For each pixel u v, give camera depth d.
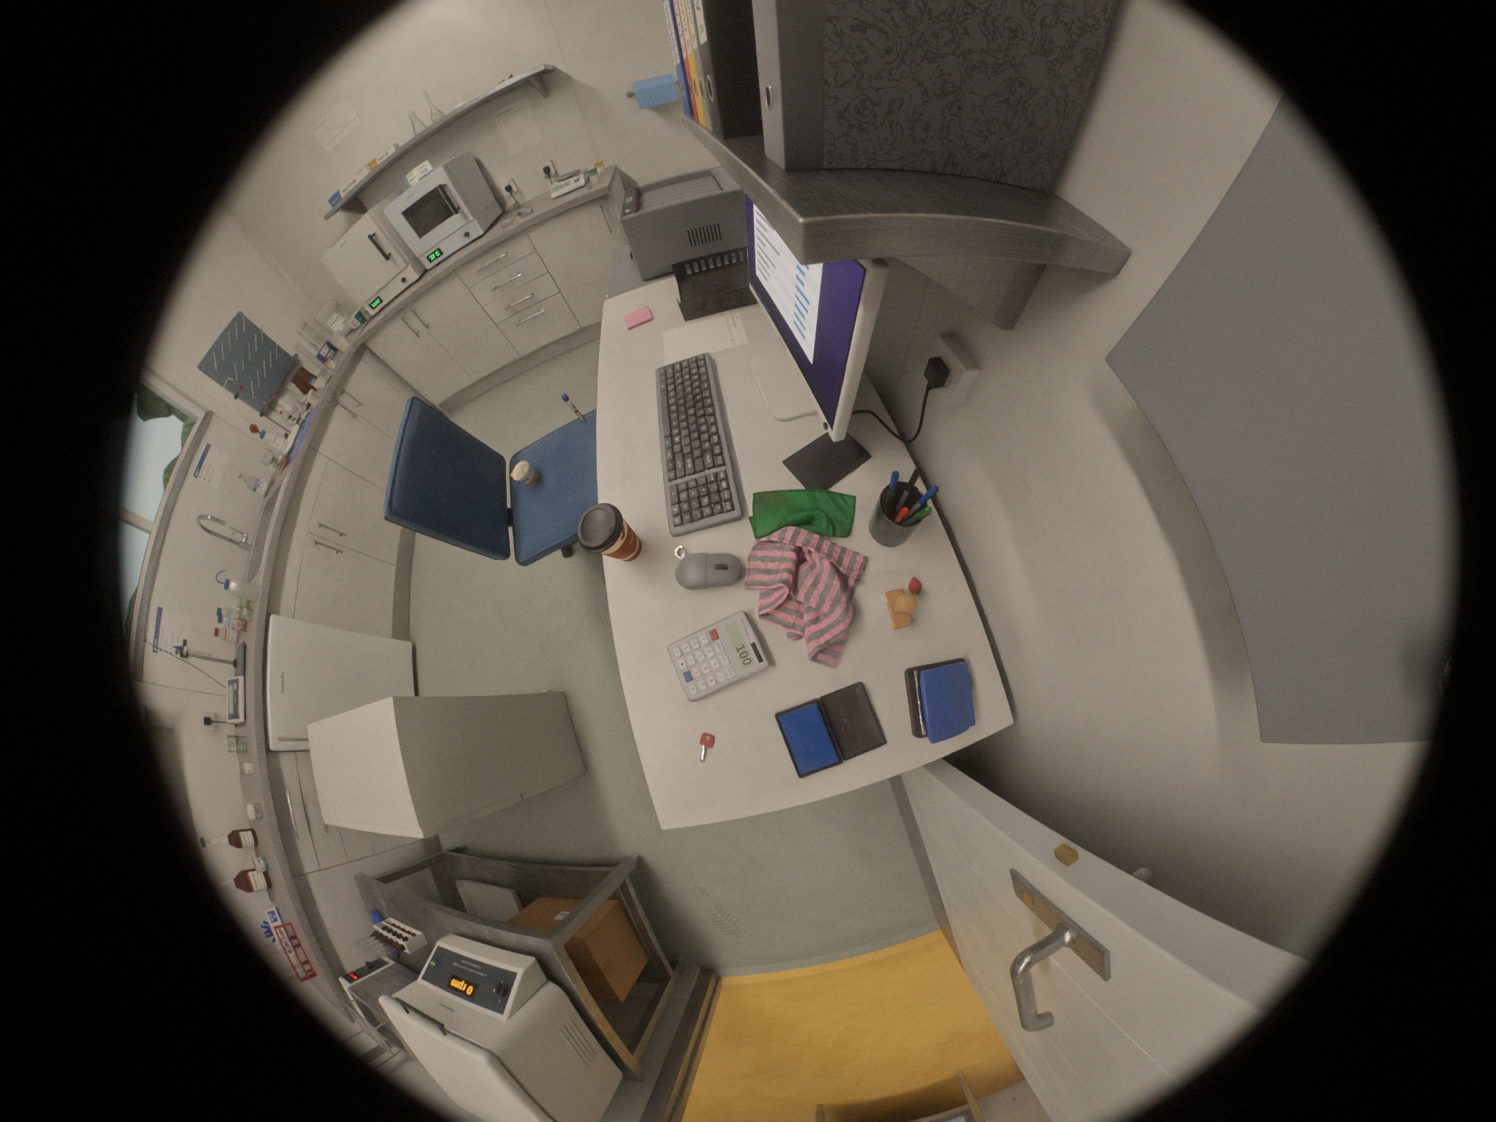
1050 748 0.448
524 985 0.289
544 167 1.023
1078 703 0.378
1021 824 0.273
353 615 0.915
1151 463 0.221
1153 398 0.148
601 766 1.105
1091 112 0.095
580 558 1.382
